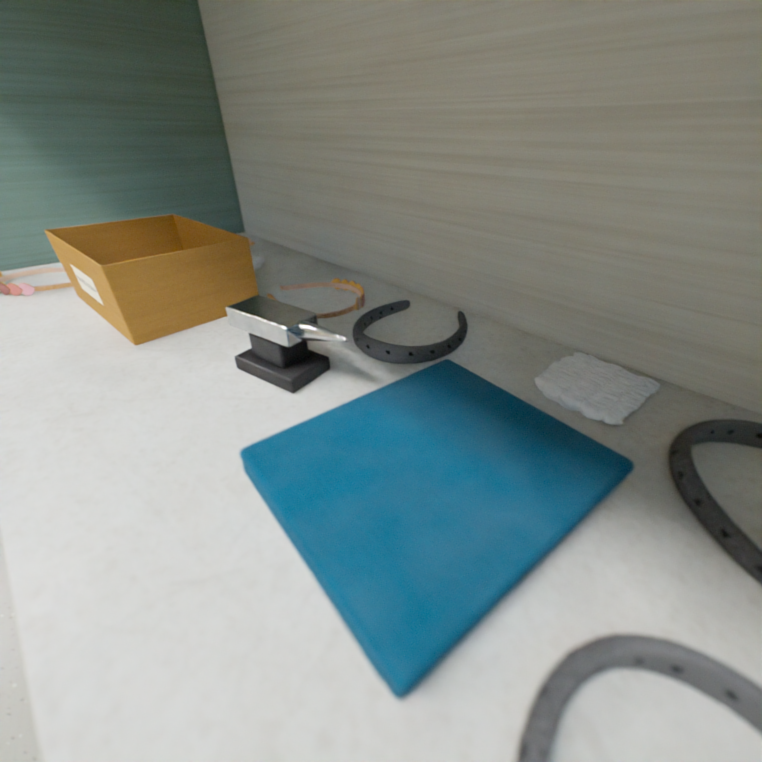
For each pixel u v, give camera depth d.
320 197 0.711
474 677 0.195
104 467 0.311
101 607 0.222
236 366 0.432
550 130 0.404
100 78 0.690
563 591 0.231
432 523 0.240
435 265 0.583
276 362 0.400
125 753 0.172
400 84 0.505
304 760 0.170
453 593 0.204
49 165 0.690
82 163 0.718
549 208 0.434
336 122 0.610
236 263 0.531
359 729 0.178
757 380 0.366
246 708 0.184
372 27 0.502
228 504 0.281
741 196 0.325
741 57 0.297
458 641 0.189
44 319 0.540
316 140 0.658
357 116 0.576
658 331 0.406
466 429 0.313
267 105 0.714
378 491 0.260
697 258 0.360
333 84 0.584
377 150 0.574
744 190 0.323
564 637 0.210
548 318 0.488
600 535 0.262
